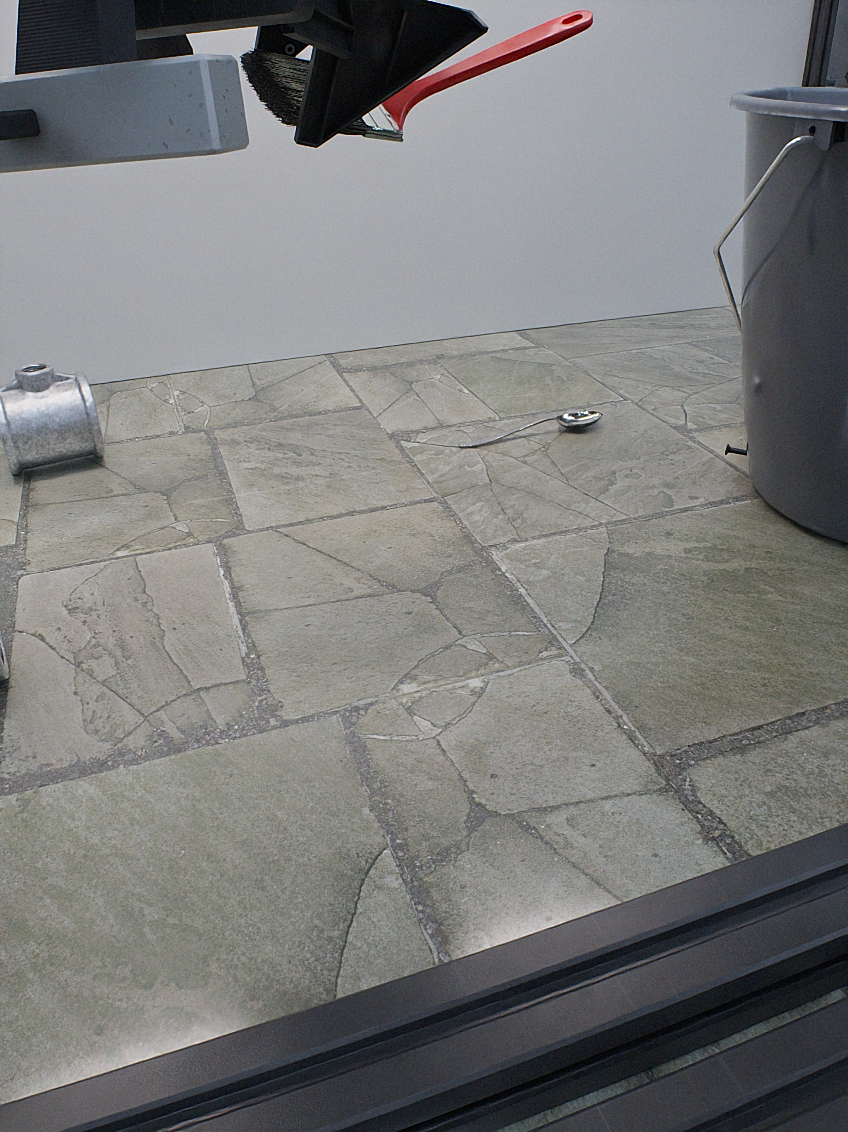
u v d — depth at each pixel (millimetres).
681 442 750
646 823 387
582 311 1062
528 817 392
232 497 673
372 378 905
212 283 899
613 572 570
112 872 368
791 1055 255
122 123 235
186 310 903
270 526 632
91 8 230
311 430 787
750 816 389
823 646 496
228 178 854
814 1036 260
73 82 232
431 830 386
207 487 690
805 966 294
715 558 582
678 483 681
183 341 917
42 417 686
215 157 841
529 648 500
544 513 642
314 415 818
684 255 1072
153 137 236
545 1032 264
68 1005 316
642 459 721
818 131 457
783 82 1003
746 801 397
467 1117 266
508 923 344
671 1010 275
